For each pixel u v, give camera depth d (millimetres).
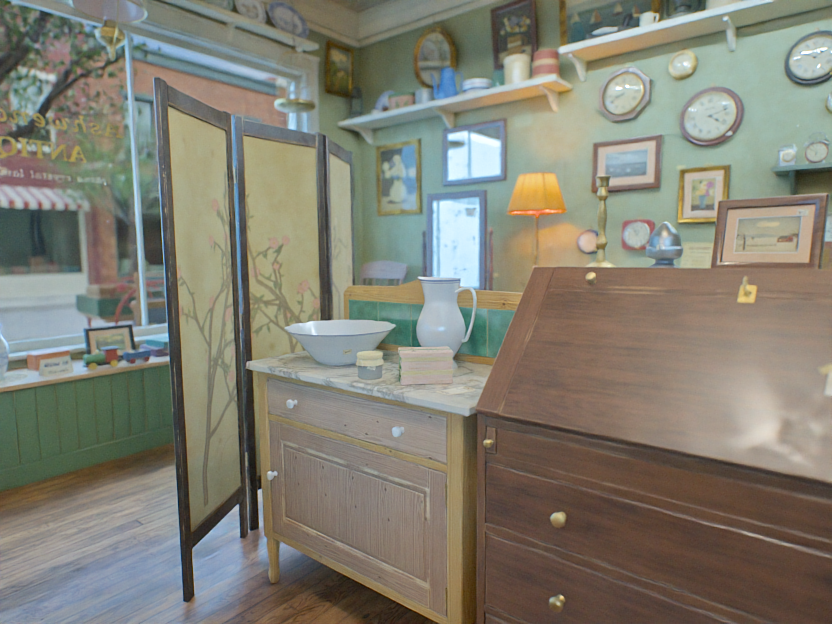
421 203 4569
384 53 4674
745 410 917
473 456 1360
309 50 4368
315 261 2394
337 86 4664
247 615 1707
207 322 1884
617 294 1185
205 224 1866
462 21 4171
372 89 4793
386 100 4654
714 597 928
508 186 4052
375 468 1501
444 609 1391
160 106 1605
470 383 1478
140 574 1931
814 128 2899
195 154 1801
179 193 1713
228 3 3784
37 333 8777
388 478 1475
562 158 3775
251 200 2126
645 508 987
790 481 845
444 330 1600
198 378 1831
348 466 1579
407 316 1898
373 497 1520
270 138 2167
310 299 2385
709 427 928
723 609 921
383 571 1517
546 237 3900
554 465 1093
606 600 1049
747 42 3050
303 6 4312
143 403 3120
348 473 1576
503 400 1163
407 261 4719
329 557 1659
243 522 2156
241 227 2091
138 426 3106
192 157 1784
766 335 976
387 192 4777
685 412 962
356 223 4968
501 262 4145
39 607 1755
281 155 2221
